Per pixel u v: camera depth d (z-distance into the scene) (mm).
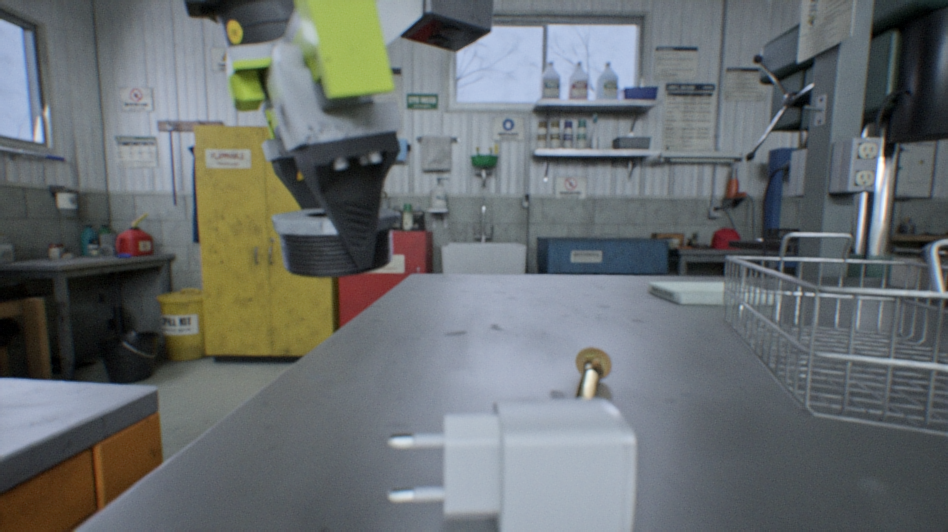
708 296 514
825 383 259
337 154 151
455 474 128
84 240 2901
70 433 200
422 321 415
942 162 3155
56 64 2788
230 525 133
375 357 302
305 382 253
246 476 159
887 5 879
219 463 167
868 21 779
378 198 185
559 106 2996
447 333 370
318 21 120
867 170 761
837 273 827
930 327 408
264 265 2756
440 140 3044
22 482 184
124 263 2788
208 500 145
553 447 122
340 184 175
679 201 3182
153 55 3085
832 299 564
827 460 173
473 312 460
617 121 3124
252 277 2768
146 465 242
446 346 331
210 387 2445
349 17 125
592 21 3077
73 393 238
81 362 2776
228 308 2789
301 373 268
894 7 864
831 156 804
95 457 214
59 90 2812
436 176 3172
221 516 137
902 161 3136
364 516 138
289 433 192
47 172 2737
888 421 209
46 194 2727
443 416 210
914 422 206
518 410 136
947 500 148
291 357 2878
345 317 2794
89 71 3028
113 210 3196
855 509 143
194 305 2882
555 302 524
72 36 2898
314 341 2811
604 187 3176
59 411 215
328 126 147
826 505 145
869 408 223
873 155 757
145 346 2514
